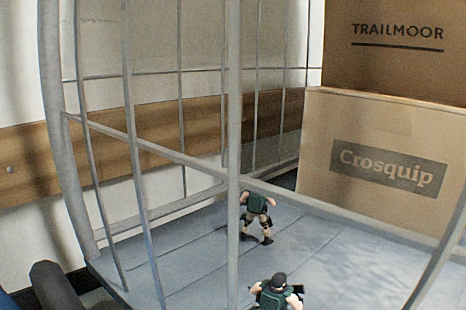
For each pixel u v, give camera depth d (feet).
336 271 1.081
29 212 1.233
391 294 0.926
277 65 2.149
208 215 1.511
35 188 1.171
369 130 1.220
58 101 0.860
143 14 1.334
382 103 1.145
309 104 1.373
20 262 1.238
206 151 1.834
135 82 1.442
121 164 1.456
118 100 1.410
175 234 1.336
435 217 1.115
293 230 1.379
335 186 1.413
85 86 1.269
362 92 1.241
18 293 1.225
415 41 1.043
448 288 0.907
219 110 1.804
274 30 2.011
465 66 0.929
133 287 0.982
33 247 1.280
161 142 1.587
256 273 1.085
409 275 1.016
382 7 1.086
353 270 1.080
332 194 1.436
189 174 1.888
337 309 0.883
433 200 1.107
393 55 1.133
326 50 1.356
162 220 1.844
